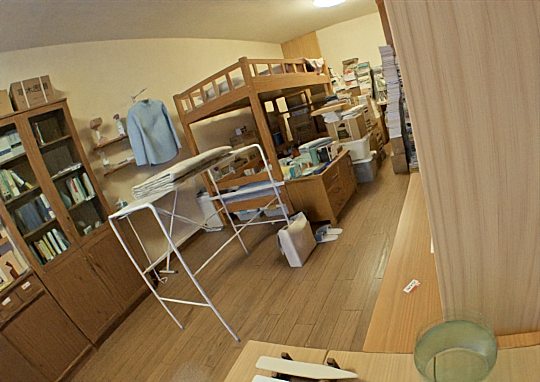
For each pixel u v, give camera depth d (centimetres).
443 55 20.9
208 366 122.0
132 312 178.3
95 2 105.7
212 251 255.7
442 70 21.6
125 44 187.5
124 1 128.0
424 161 26.1
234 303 171.2
